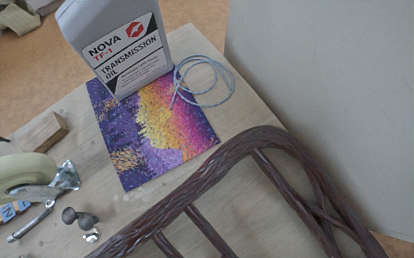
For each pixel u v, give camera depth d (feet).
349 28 0.707
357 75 0.797
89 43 0.797
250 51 1.455
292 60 1.133
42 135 1.137
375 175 0.989
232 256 0.865
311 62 1.010
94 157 1.198
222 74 1.383
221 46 3.685
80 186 1.131
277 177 1.053
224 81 1.377
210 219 1.094
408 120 0.687
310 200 1.123
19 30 3.726
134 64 1.100
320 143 1.331
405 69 0.608
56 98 3.329
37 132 1.144
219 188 1.151
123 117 1.273
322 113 1.156
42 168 0.815
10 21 3.579
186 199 0.908
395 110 0.714
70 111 1.299
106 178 1.158
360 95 0.838
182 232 1.068
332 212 1.095
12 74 3.519
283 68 1.249
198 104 1.292
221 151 1.033
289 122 1.550
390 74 0.661
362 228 0.978
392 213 1.008
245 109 1.311
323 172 1.096
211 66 1.415
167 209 0.877
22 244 1.007
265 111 1.308
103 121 1.263
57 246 1.010
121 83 1.161
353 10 0.651
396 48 0.598
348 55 0.783
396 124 0.740
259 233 1.066
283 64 1.226
